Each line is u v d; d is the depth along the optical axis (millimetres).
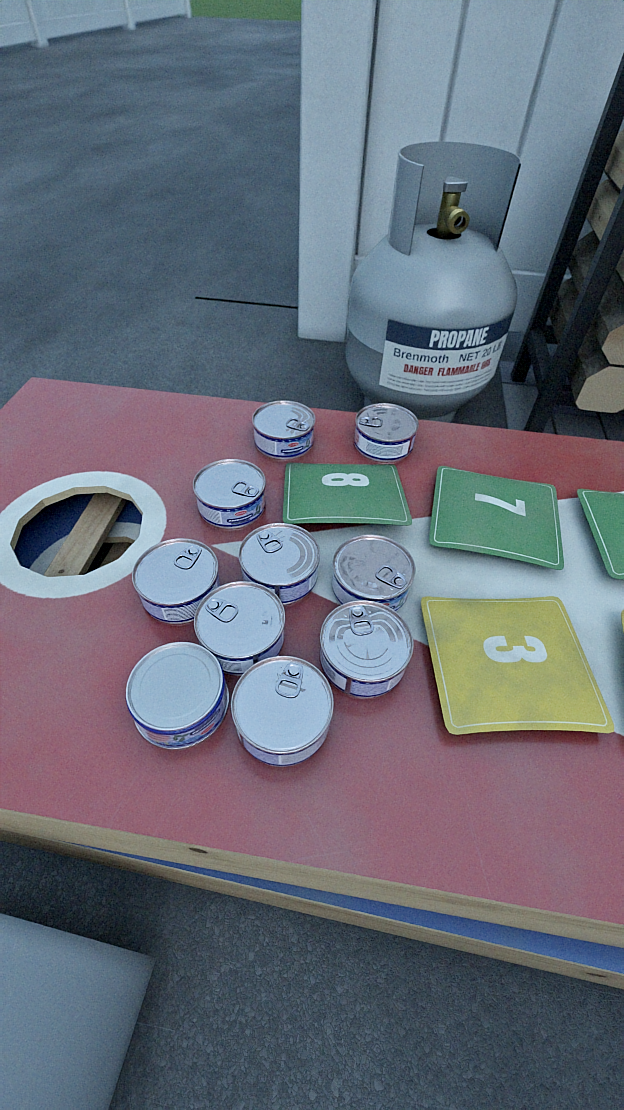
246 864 426
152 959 452
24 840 532
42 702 471
